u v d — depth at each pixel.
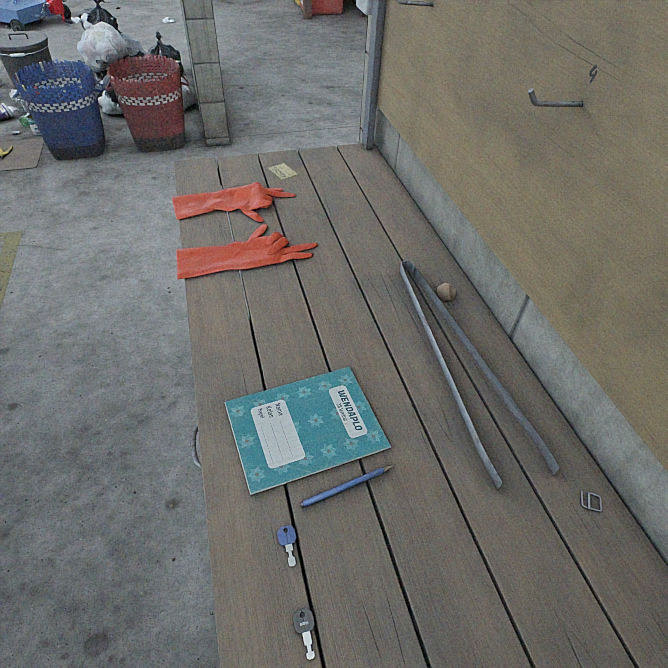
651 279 0.545
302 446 0.708
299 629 0.551
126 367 1.820
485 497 0.668
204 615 1.266
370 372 0.813
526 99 0.697
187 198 1.150
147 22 4.766
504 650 0.545
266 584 0.585
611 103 0.557
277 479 0.672
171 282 2.154
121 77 2.870
